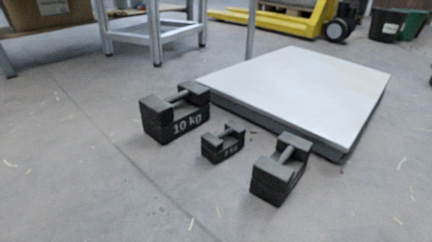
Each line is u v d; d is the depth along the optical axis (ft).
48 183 1.581
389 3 10.837
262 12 7.328
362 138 2.151
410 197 1.538
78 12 3.759
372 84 2.684
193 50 4.344
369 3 11.423
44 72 3.455
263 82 2.562
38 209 1.390
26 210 1.376
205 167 1.801
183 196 1.562
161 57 3.489
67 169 1.713
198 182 1.672
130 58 3.947
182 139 2.084
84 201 1.476
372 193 1.580
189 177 1.710
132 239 1.277
